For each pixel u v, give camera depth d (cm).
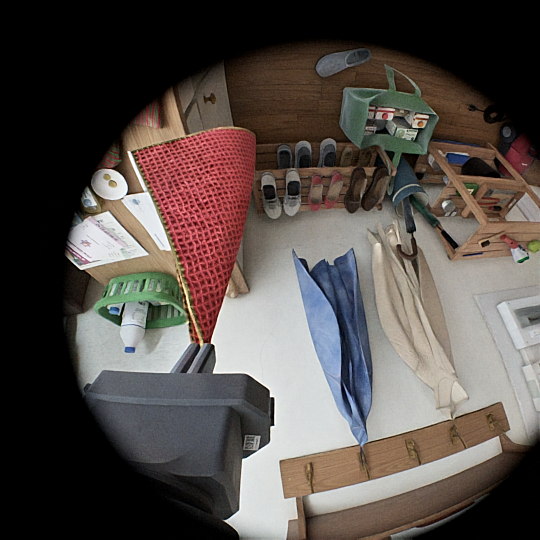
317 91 102.4
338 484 71.8
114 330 90.3
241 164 29.2
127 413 9.8
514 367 96.6
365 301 107.8
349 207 126.3
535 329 99.9
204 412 10.9
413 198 129.7
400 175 124.4
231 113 104.3
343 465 74.8
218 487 8.4
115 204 50.5
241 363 90.0
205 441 9.5
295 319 100.6
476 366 97.3
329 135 125.1
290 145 114.7
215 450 9.1
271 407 14.6
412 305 95.1
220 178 26.2
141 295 69.5
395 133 110.8
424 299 94.7
